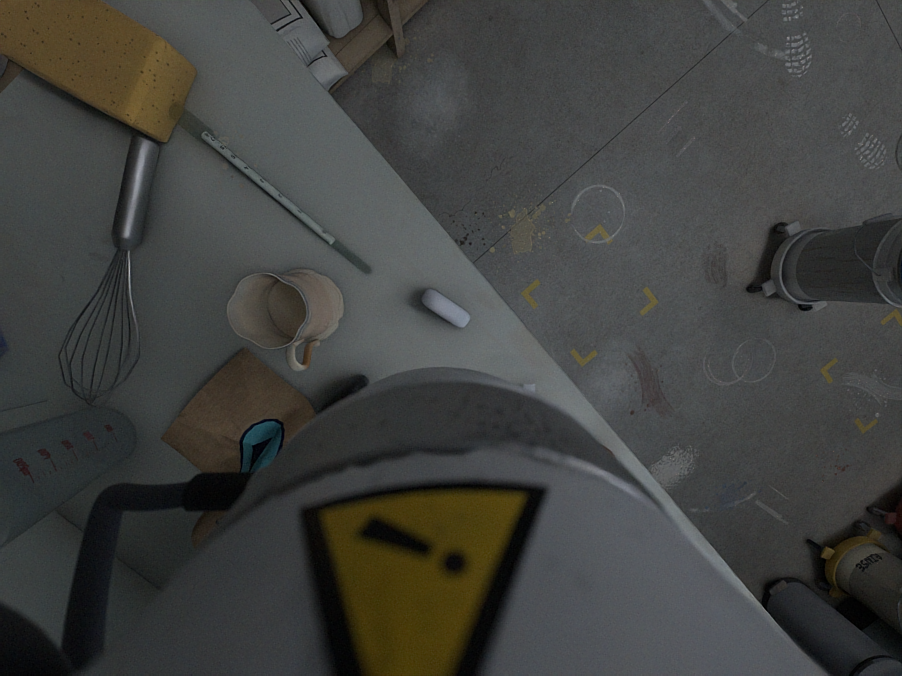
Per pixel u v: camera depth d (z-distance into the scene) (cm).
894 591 129.4
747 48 119.7
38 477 28.2
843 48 121.7
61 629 33.0
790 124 124.9
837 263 106.0
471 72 115.3
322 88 33.6
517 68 116.0
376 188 35.4
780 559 156.2
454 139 118.4
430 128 117.3
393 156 118.0
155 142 32.7
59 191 33.5
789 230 123.4
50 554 35.9
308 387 38.3
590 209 125.2
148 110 29.8
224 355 37.1
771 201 129.0
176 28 32.0
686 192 126.4
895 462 151.7
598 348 134.1
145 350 36.5
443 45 113.4
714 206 128.0
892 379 144.8
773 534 153.7
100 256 34.7
